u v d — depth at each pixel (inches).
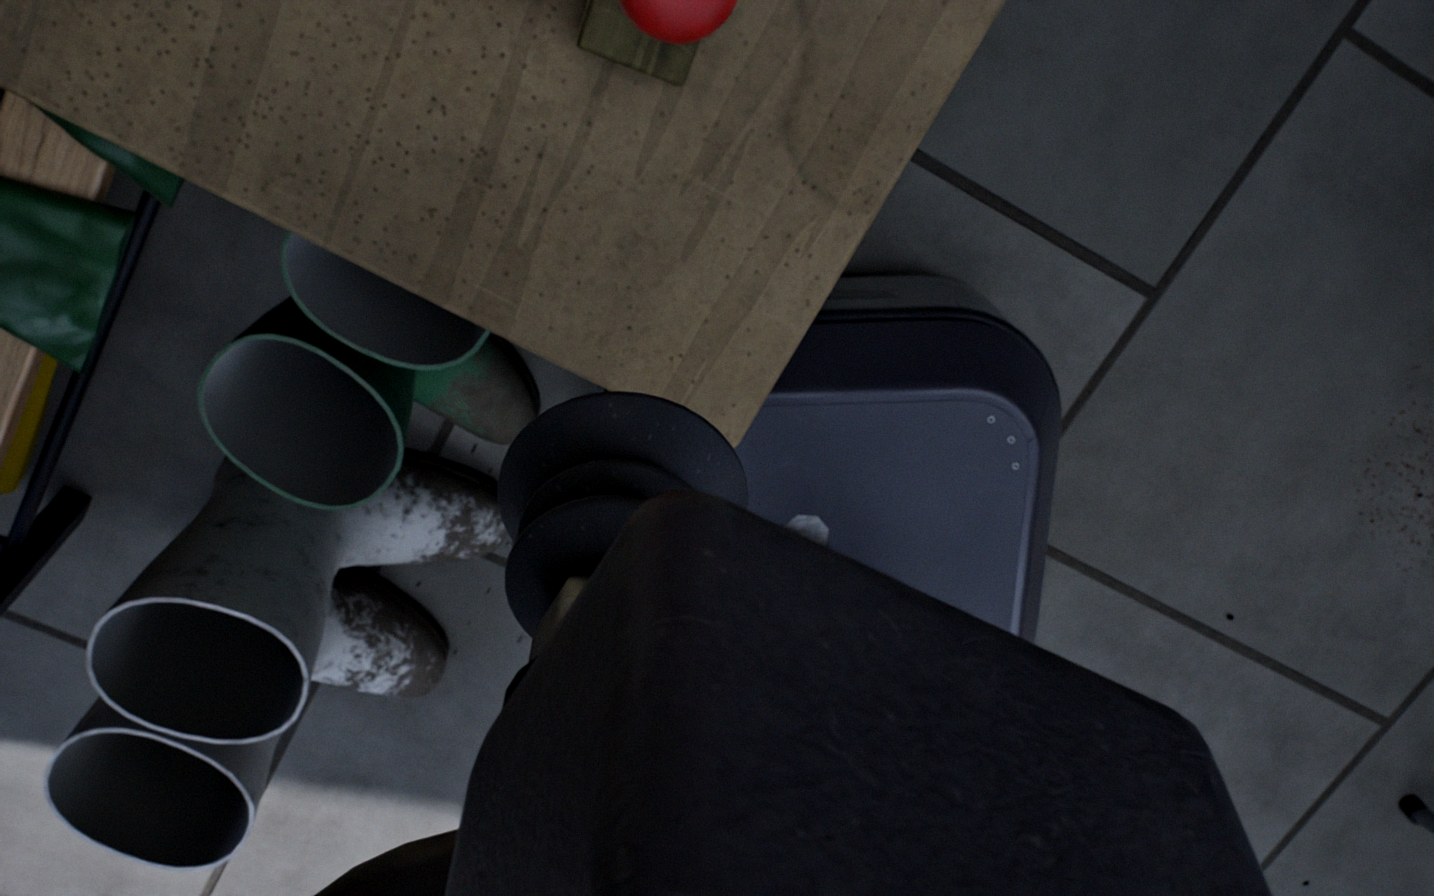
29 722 57.14
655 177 14.11
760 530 2.12
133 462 52.59
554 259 14.40
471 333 37.71
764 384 15.19
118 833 41.74
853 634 2.03
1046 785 2.00
